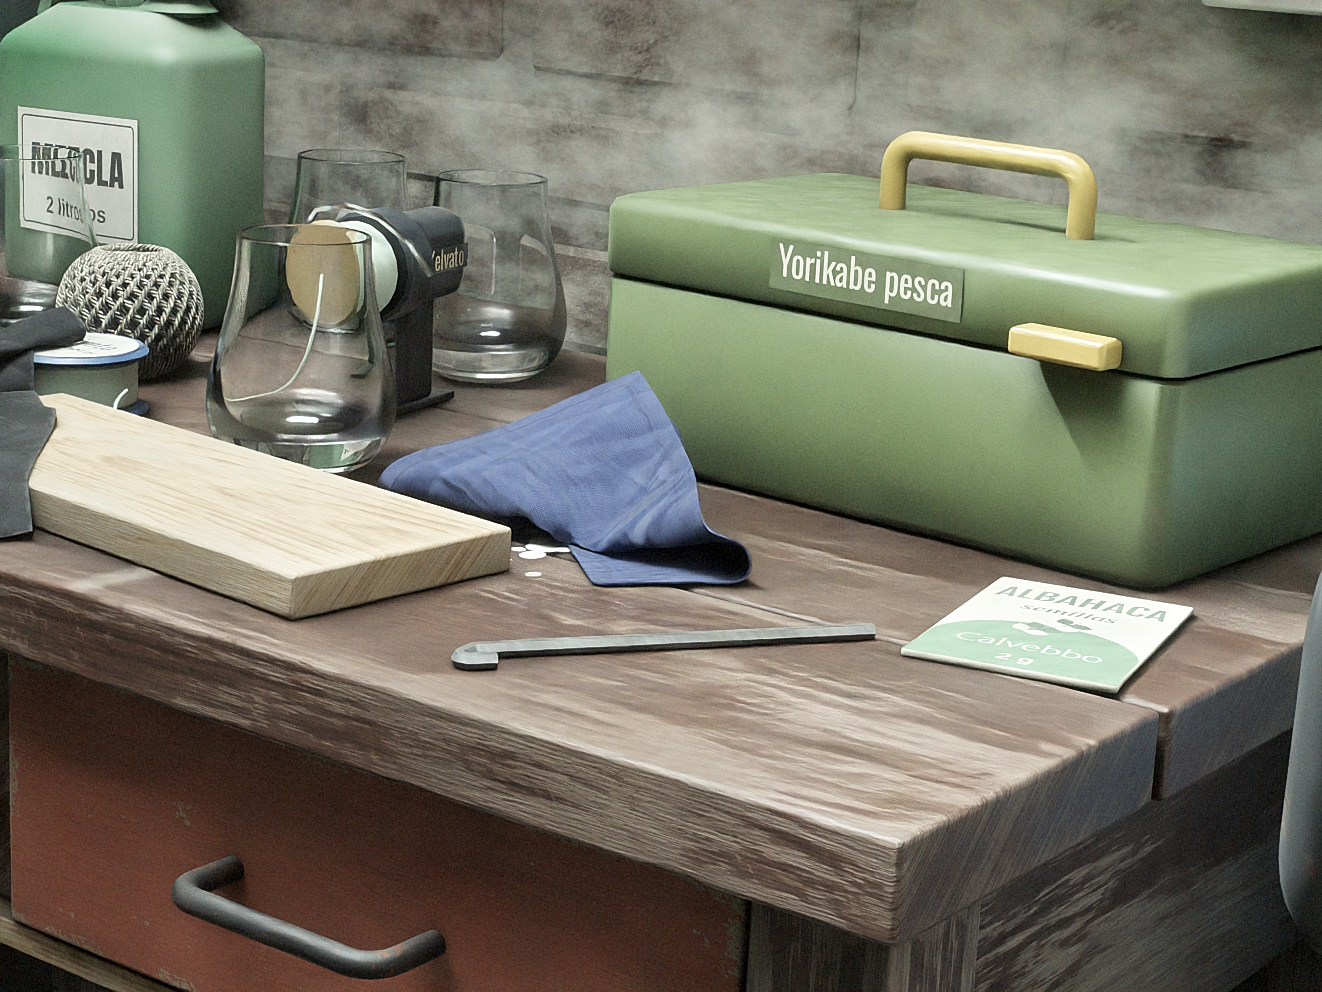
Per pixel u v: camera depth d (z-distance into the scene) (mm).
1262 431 1083
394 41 1533
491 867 908
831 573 1053
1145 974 1008
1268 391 1080
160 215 1434
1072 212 1130
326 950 913
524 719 863
